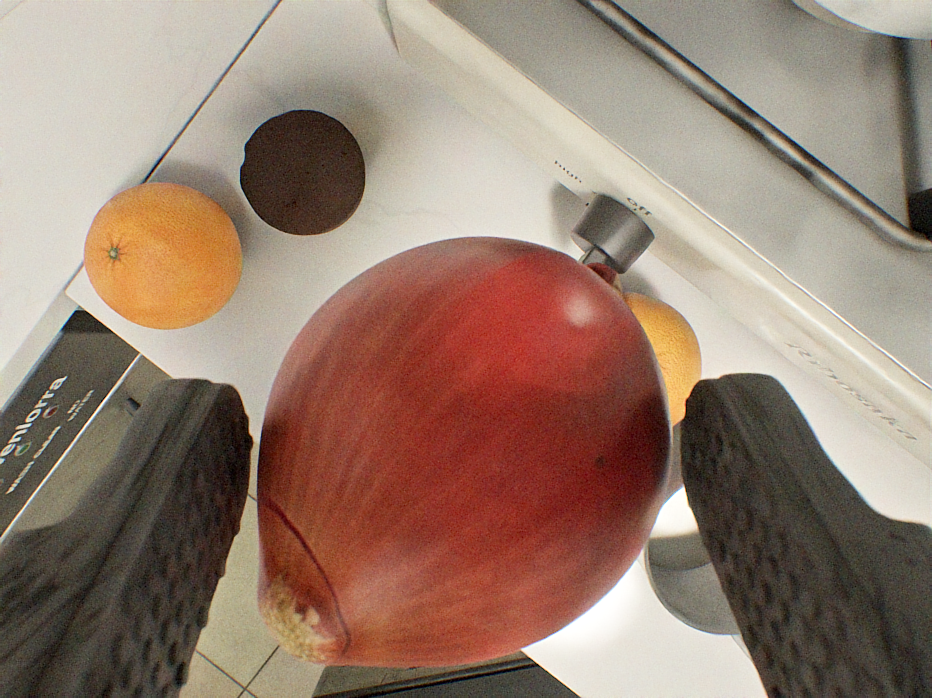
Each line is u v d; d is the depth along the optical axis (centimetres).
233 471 10.8
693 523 39.7
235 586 133.8
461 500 9.2
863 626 6.7
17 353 41.4
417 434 9.2
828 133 30.7
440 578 9.4
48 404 57.8
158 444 9.2
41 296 40.8
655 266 39.7
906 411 31.8
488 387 9.3
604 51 30.9
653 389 10.9
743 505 9.3
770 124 29.8
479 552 9.3
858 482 39.7
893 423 34.5
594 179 33.0
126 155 40.5
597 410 9.8
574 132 31.3
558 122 31.3
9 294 40.9
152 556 8.0
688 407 11.2
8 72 40.5
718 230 31.2
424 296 10.1
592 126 31.0
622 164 31.2
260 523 10.6
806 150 30.8
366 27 39.8
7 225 40.8
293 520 9.8
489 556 9.3
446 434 9.2
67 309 42.9
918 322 30.8
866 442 39.6
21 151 40.6
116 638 7.1
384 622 9.6
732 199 30.9
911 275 30.8
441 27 31.3
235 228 37.4
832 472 8.6
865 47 30.6
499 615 9.8
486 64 31.3
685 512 39.7
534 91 31.2
